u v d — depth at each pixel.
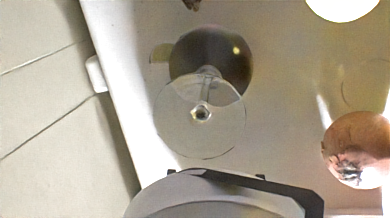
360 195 0.491
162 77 0.505
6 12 0.528
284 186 0.147
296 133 0.486
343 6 0.366
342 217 0.485
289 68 0.466
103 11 0.497
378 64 0.443
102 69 0.526
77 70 0.647
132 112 0.528
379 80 0.447
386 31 0.431
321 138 0.481
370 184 0.418
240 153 0.511
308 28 0.448
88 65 0.546
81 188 0.605
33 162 0.525
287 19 0.451
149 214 0.131
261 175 0.211
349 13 0.374
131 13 0.490
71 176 0.589
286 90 0.474
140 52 0.502
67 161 0.586
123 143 0.735
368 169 0.406
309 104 0.473
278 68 0.469
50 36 0.600
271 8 0.451
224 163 0.520
